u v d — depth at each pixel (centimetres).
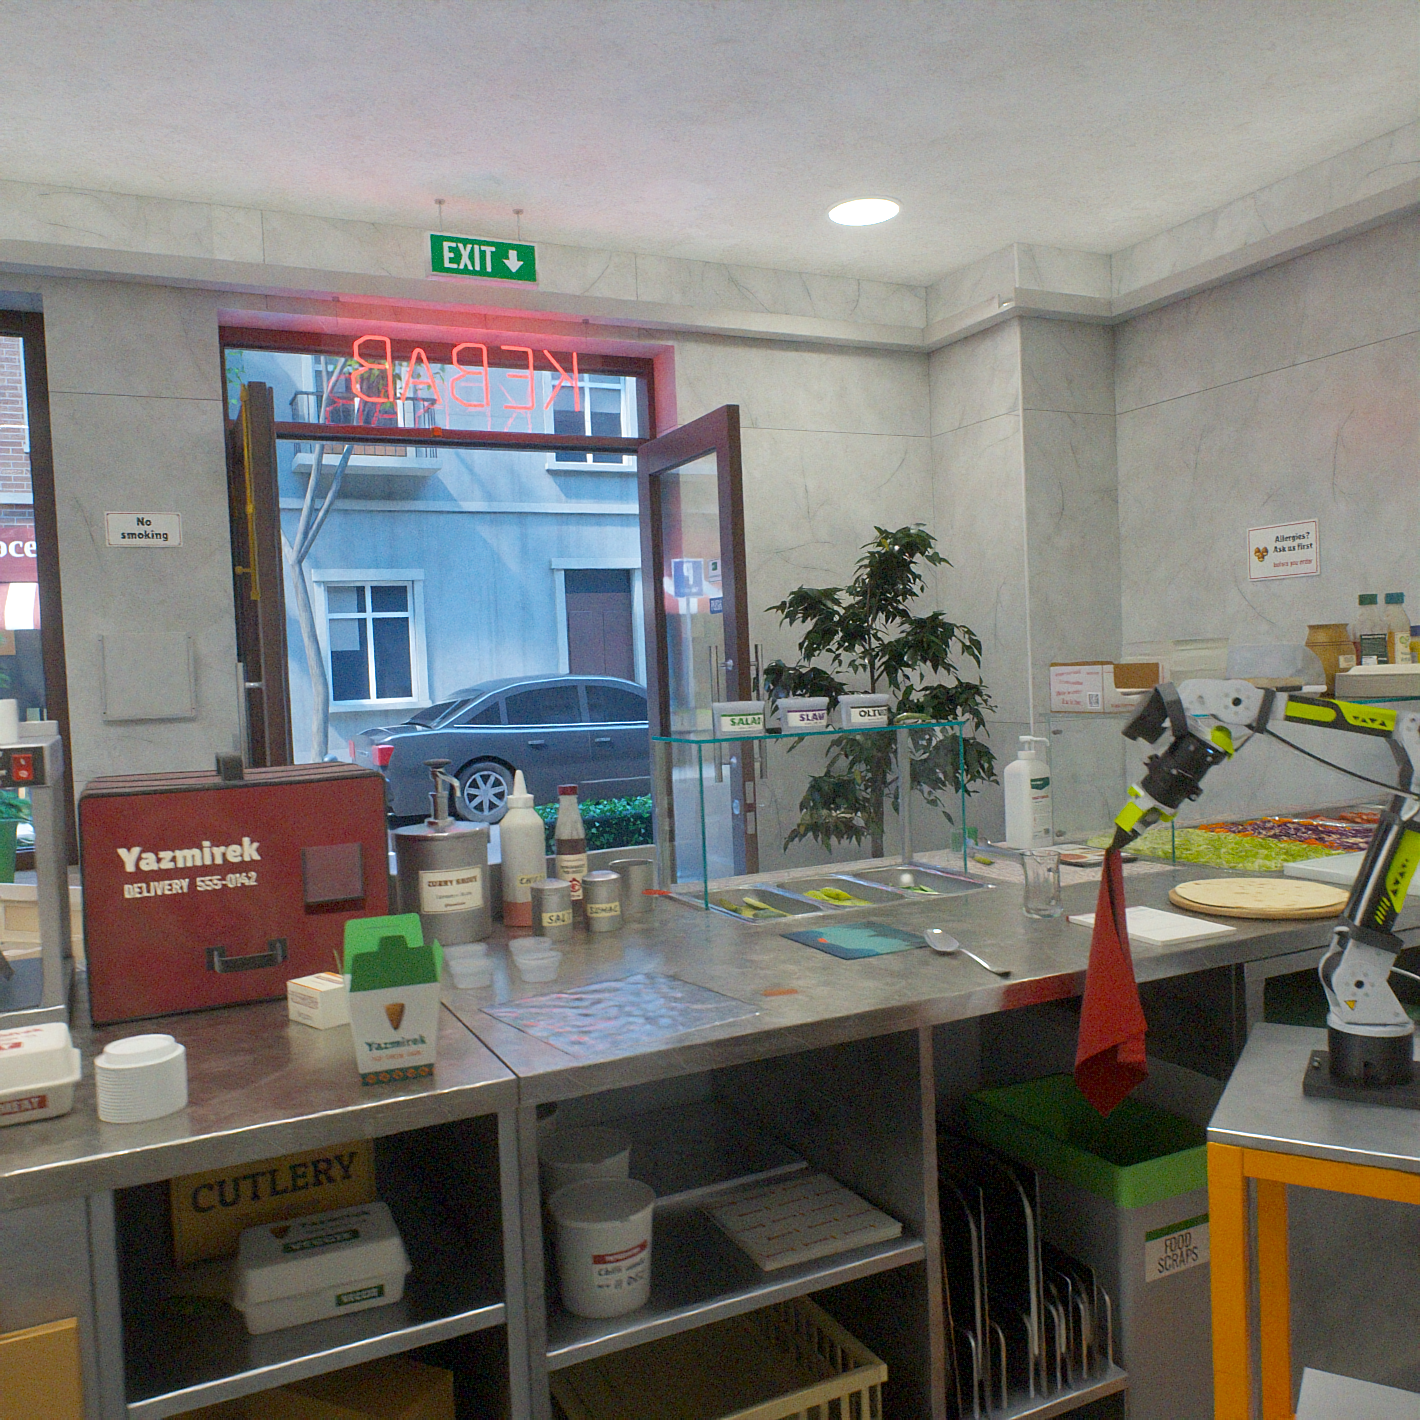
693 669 406.5
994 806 447.5
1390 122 336.1
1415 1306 201.8
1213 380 401.4
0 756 151.5
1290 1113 143.2
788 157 342.1
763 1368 181.7
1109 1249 180.0
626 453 440.1
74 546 343.2
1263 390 384.4
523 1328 135.3
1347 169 354.5
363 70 283.1
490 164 338.1
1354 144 350.0
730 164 345.1
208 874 164.7
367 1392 139.7
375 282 369.6
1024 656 428.2
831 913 211.7
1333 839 270.5
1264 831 282.7
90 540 345.0
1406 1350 201.0
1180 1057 195.4
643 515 433.7
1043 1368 169.5
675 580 416.1
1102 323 436.6
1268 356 382.0
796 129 324.3
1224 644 276.8
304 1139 123.5
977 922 199.8
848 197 373.4
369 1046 131.6
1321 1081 149.0
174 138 313.8
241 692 320.2
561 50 277.9
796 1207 168.5
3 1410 110.8
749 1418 149.5
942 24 273.7
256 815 167.4
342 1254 133.3
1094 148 345.0
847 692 454.8
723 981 169.4
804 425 445.0
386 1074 132.6
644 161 340.5
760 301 436.4
